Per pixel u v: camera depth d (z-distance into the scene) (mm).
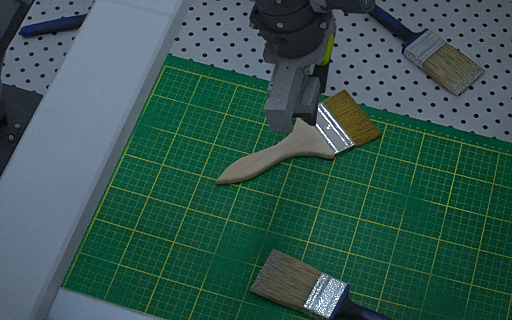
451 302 1287
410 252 1333
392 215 1368
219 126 1456
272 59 1122
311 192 1390
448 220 1364
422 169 1414
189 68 1519
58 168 436
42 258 409
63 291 418
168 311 1277
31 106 1456
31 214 422
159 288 1297
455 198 1385
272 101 1078
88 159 439
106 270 1311
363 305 1285
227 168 1397
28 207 424
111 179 1398
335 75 1519
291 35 1085
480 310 1280
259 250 1334
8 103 1458
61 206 424
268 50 1129
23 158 439
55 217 421
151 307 1280
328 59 1121
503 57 1544
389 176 1407
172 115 1466
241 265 1320
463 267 1319
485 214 1369
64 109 455
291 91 1088
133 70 470
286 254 1317
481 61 1539
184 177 1402
